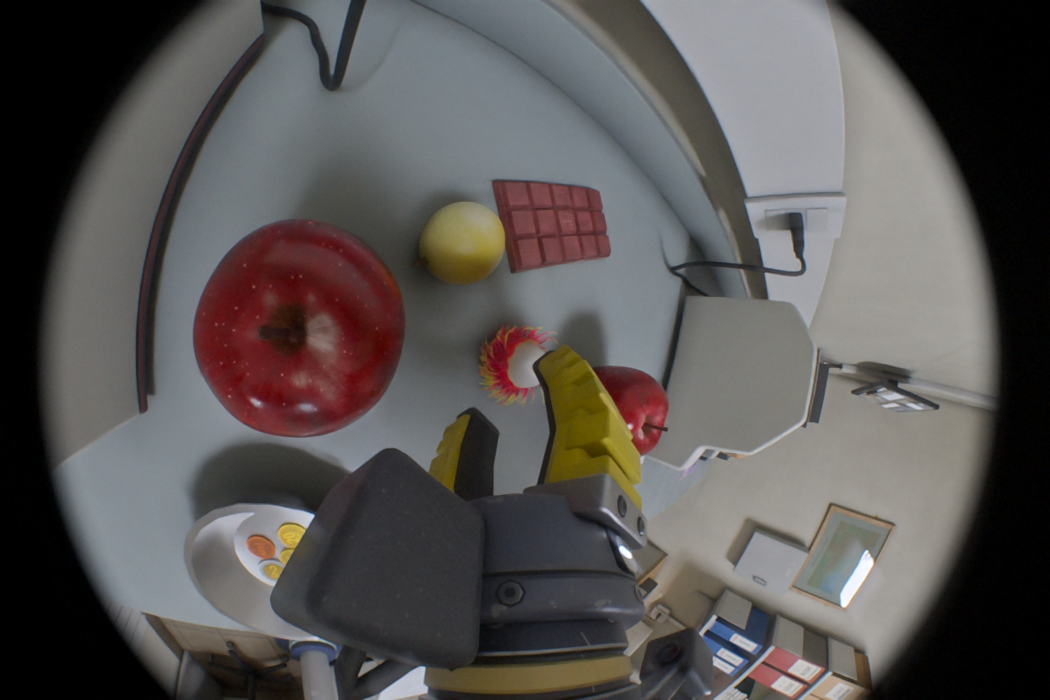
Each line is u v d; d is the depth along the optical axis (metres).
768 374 0.225
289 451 0.110
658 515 1.399
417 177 0.127
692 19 0.051
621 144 0.222
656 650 0.059
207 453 0.078
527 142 0.163
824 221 0.137
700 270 0.397
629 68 0.131
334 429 0.068
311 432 0.062
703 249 0.376
